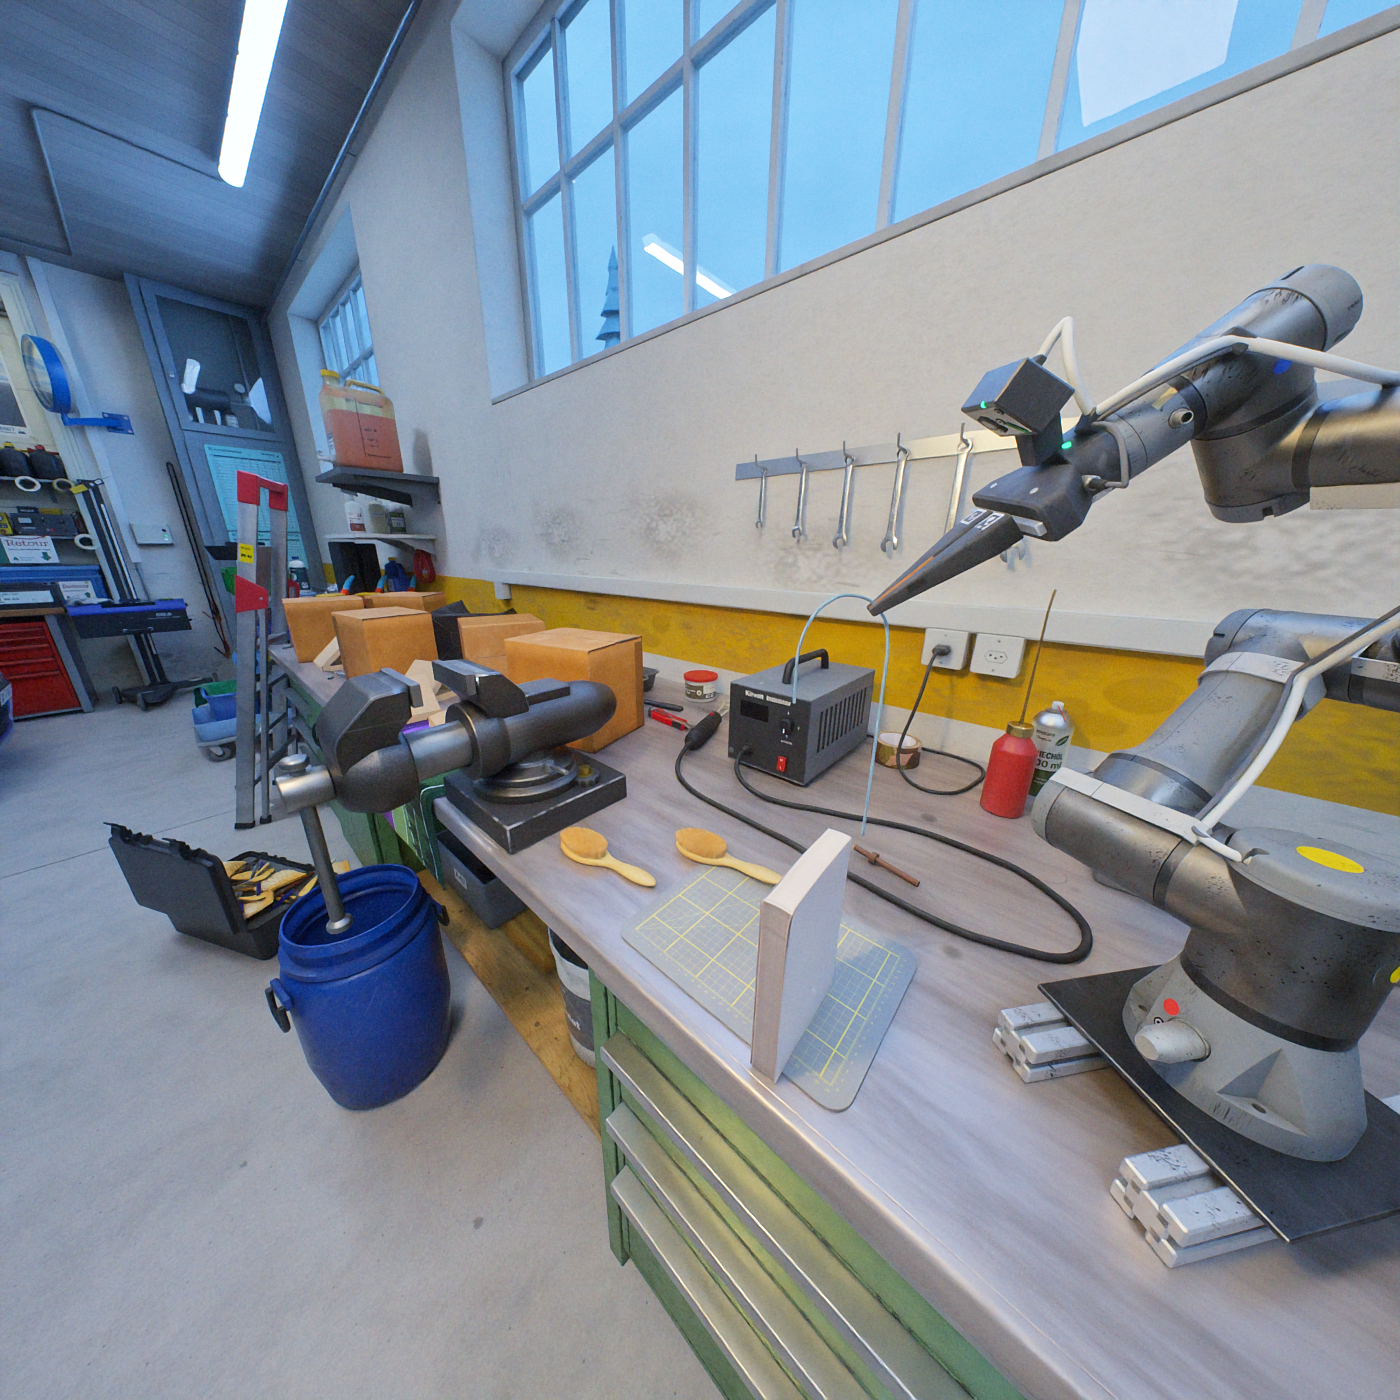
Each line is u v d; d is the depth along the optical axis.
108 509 3.998
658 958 0.532
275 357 4.373
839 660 1.230
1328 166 0.612
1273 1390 0.262
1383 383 0.298
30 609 3.473
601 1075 0.745
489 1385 0.759
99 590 3.928
